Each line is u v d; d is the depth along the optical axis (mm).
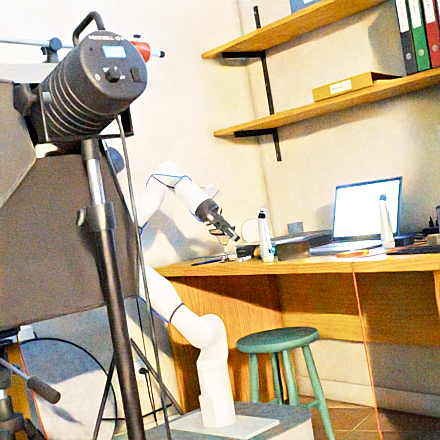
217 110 3701
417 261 2191
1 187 1183
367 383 3446
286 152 3670
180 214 3549
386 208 2596
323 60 3384
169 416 3447
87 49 1086
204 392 2388
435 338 3030
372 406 3425
